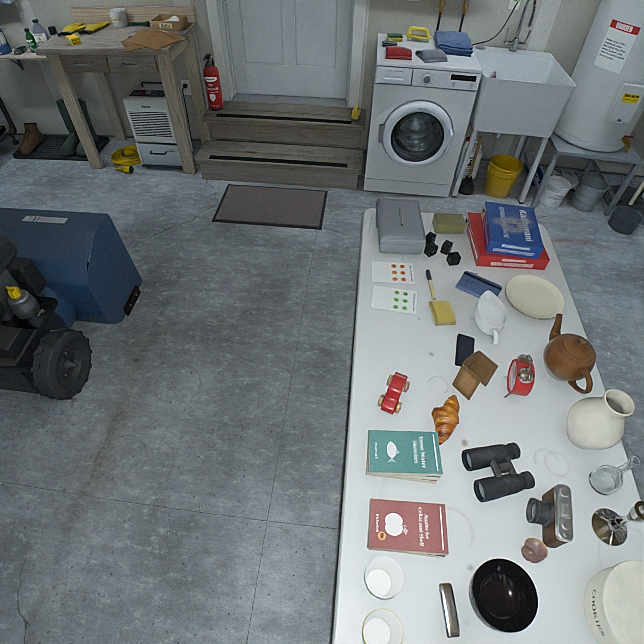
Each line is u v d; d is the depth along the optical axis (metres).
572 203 3.041
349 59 3.006
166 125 2.941
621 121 2.457
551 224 2.900
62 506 1.664
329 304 2.387
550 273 1.518
